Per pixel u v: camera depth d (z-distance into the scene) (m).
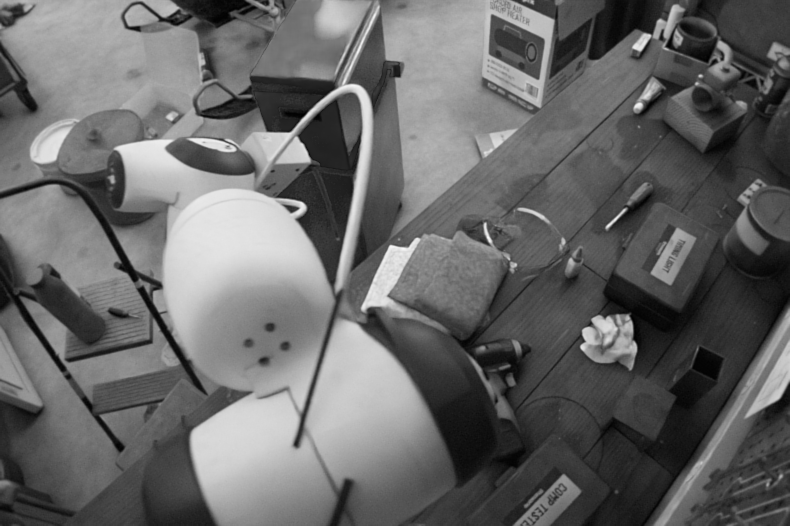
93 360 2.137
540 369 1.010
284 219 0.371
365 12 1.523
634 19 2.636
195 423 0.998
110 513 0.912
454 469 0.305
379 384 0.302
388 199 2.131
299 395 0.302
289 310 0.308
